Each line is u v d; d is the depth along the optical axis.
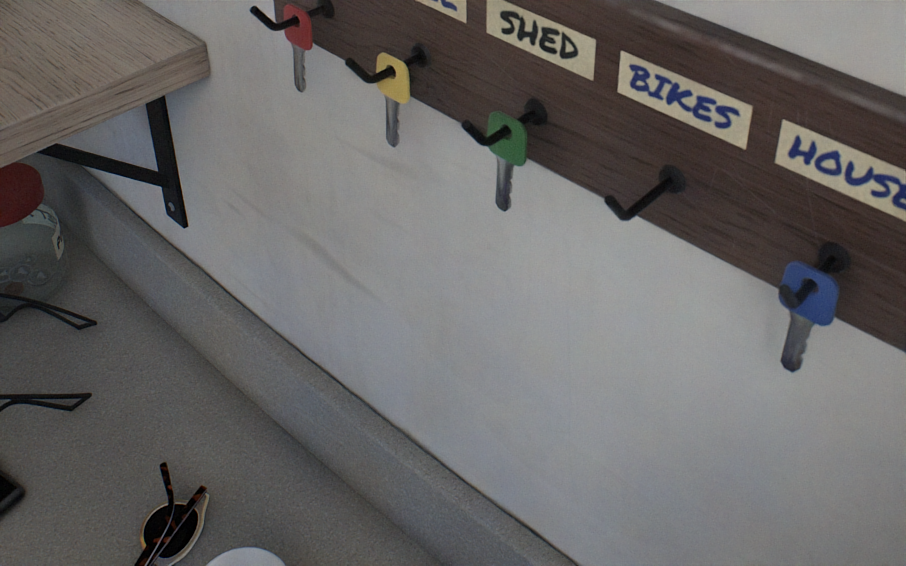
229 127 0.687
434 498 0.643
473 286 0.559
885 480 0.414
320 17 0.536
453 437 0.637
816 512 0.447
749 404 0.451
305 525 0.695
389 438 0.670
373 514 0.709
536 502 0.601
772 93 0.365
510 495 0.618
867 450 0.414
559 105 0.439
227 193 0.727
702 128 0.391
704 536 0.506
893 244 0.353
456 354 0.597
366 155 0.584
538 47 0.435
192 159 0.747
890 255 0.355
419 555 0.681
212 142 0.714
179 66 0.653
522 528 0.614
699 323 0.453
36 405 0.742
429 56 0.485
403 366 0.645
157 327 0.858
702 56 0.380
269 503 0.708
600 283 0.488
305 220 0.661
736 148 0.384
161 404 0.781
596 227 0.476
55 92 0.596
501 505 0.630
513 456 0.598
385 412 0.687
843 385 0.411
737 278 0.429
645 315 0.475
